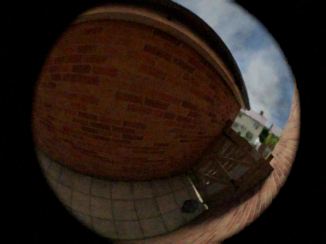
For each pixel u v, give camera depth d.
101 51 0.258
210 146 1.464
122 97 0.478
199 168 1.557
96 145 0.576
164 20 0.200
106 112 0.482
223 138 1.246
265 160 0.370
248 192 0.363
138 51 0.356
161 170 1.271
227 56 0.333
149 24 0.247
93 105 0.413
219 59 0.421
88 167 0.684
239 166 0.777
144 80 0.474
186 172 1.858
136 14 0.137
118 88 0.438
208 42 0.311
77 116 0.378
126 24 0.206
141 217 0.559
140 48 0.348
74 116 0.362
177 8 0.103
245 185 0.510
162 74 0.490
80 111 0.377
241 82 0.517
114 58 0.325
